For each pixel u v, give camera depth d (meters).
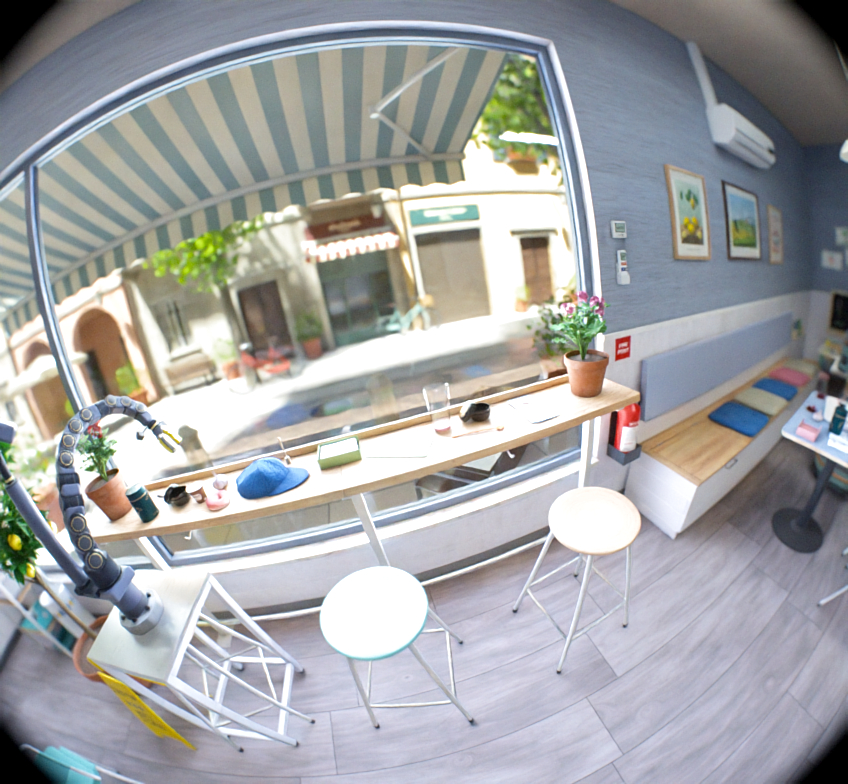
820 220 1.667
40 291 0.662
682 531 1.390
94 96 0.437
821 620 0.494
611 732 0.619
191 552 1.265
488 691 0.928
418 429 1.144
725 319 1.601
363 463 0.986
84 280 1.680
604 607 1.159
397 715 0.871
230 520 0.814
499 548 1.625
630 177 1.109
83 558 0.456
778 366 1.979
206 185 1.659
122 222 1.527
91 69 0.365
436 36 0.761
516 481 1.553
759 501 1.307
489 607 1.332
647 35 0.808
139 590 0.595
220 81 0.903
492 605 1.340
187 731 0.664
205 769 0.514
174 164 1.311
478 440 1.000
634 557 1.362
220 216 1.928
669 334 1.464
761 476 1.470
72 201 1.026
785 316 1.877
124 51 0.396
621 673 0.834
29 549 0.495
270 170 1.796
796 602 0.662
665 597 1.079
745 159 1.208
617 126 1.005
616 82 0.916
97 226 1.386
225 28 0.516
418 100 1.479
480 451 0.950
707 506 1.355
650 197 1.168
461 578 1.536
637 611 1.075
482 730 0.769
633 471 1.666
